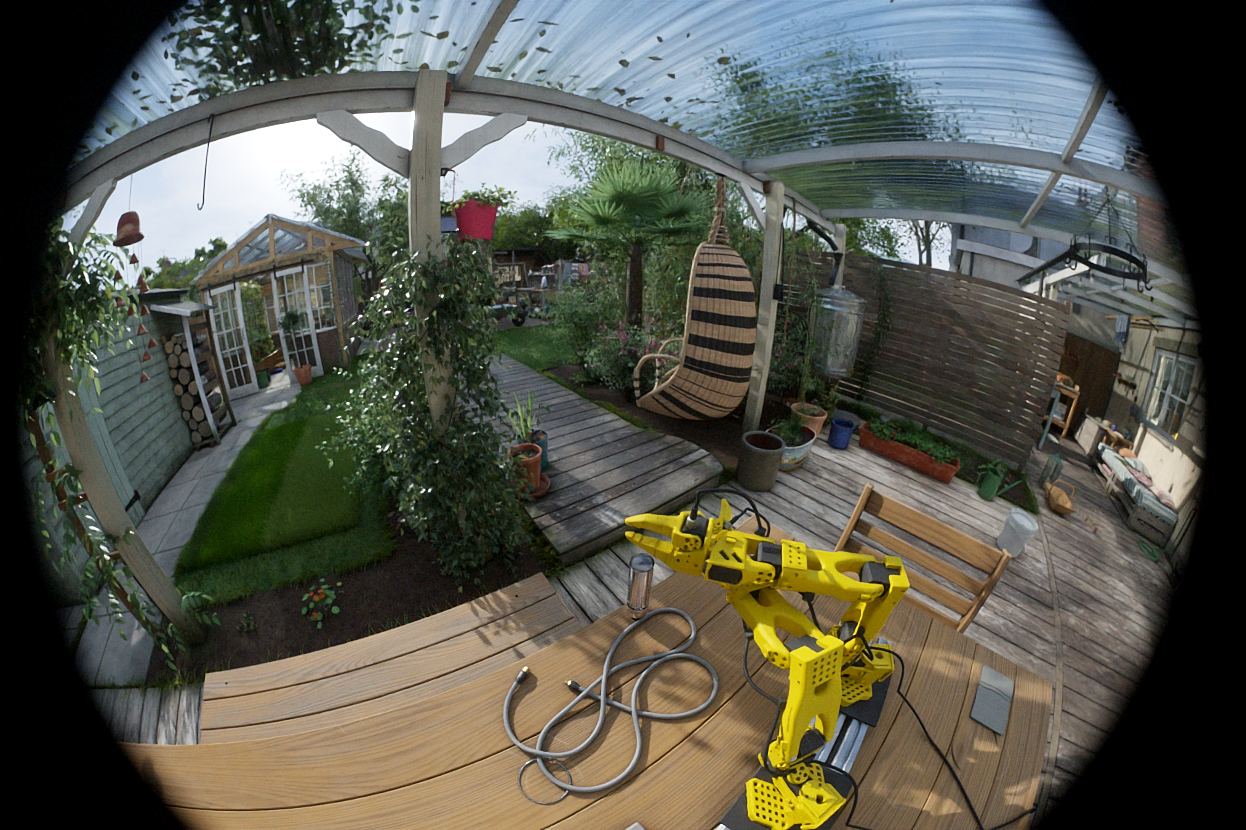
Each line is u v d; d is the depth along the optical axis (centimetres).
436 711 33.9
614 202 274.6
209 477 172.6
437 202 91.3
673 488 195.6
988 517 146.8
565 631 77.8
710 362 196.2
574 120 114.2
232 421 269.2
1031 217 93.4
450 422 121.4
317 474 196.1
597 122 120.1
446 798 21.7
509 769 27.7
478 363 126.4
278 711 35.8
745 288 184.0
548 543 167.7
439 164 86.0
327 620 102.0
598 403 349.6
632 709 36.7
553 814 22.3
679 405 215.6
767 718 33.8
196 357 194.9
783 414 327.2
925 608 49.7
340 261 497.5
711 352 194.0
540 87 102.8
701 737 32.6
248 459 196.2
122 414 89.4
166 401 160.2
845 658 30.4
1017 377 178.7
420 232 92.0
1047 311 136.1
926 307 250.8
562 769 28.6
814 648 23.3
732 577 31.1
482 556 131.6
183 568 86.1
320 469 199.5
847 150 128.8
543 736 32.6
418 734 29.6
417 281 79.3
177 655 43.9
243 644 71.8
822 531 167.4
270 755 15.9
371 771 21.8
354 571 132.2
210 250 2300.1
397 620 109.8
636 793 25.5
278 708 36.5
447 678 60.7
